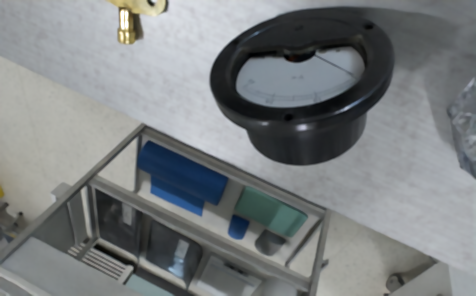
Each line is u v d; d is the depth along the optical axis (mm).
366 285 1766
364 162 228
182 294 2629
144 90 261
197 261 1172
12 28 271
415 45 172
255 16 193
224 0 194
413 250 1483
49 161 2164
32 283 842
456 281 1182
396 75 185
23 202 2752
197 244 1144
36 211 2768
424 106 190
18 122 2008
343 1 171
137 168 1529
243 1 190
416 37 169
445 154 203
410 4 161
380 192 239
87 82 278
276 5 185
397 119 201
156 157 1368
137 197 1124
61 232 1173
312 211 1293
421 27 166
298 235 1443
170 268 1350
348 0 170
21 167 2367
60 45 263
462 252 246
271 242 1456
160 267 1379
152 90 258
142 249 1343
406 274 1599
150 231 1215
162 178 1405
